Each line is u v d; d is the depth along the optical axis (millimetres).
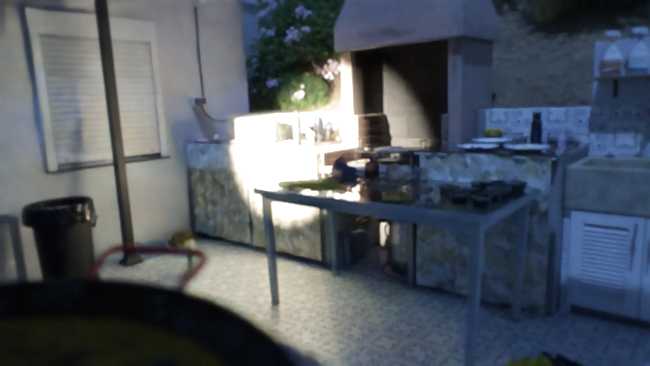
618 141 3066
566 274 2851
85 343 832
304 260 4032
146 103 4428
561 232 2819
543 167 2657
